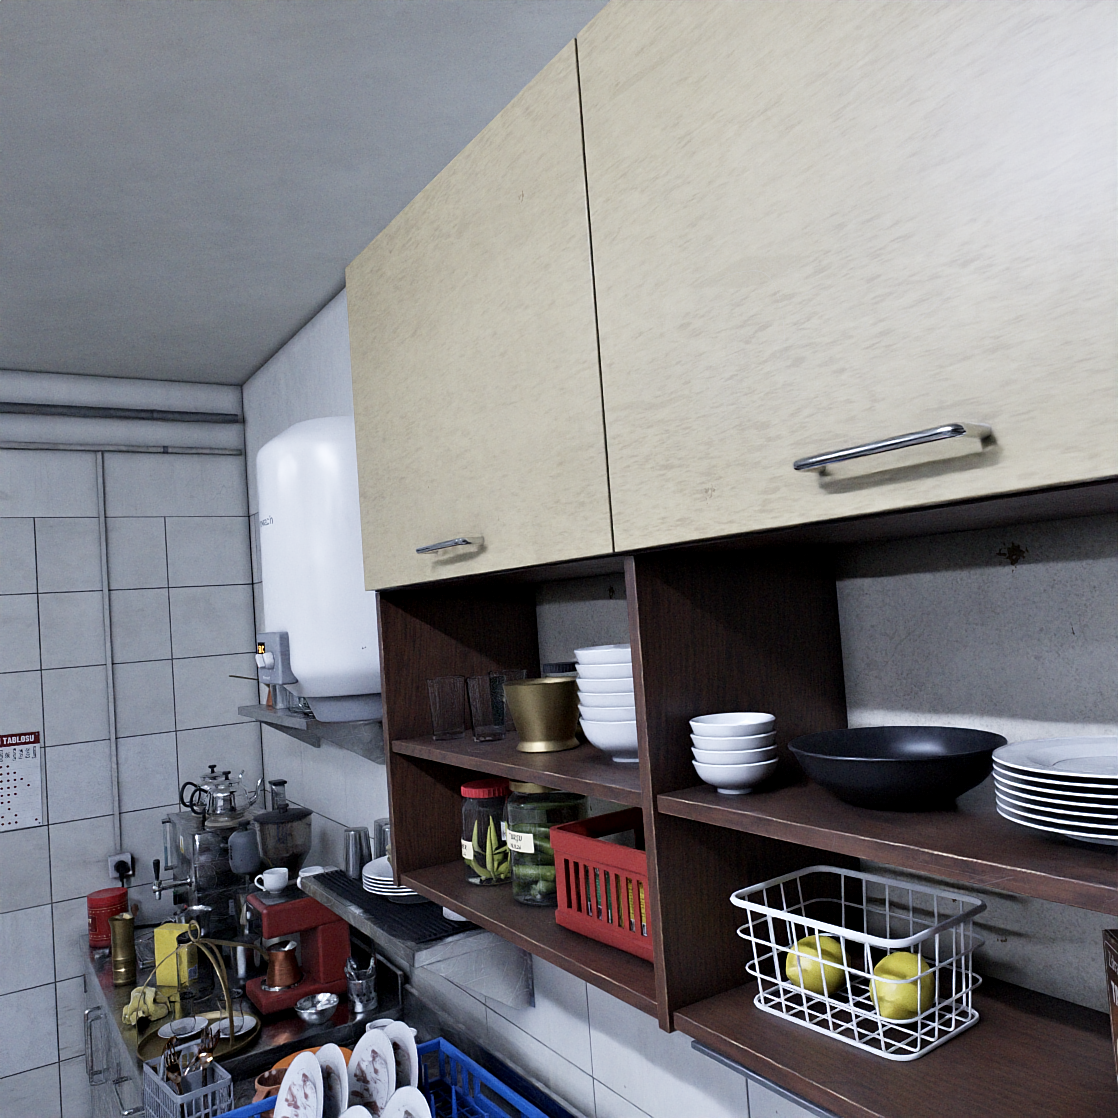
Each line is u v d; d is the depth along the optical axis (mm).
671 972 959
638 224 917
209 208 2001
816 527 768
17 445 3028
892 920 1085
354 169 1875
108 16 1365
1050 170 574
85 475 3150
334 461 1739
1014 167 593
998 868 646
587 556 1013
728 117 807
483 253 1183
